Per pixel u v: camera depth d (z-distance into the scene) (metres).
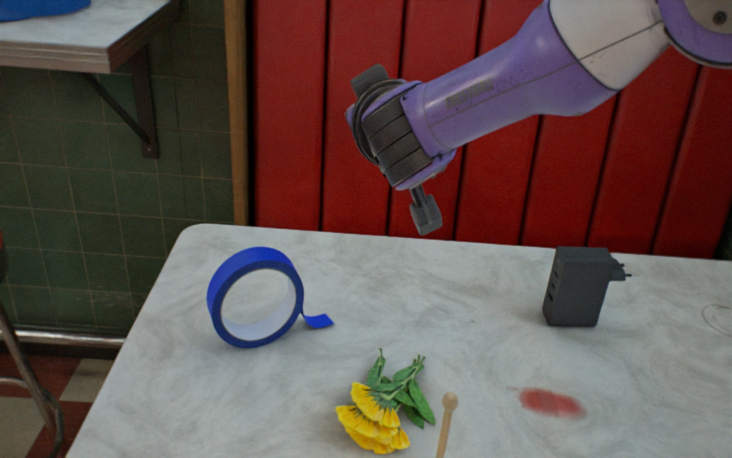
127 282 1.547
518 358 0.636
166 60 1.281
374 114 0.370
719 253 1.317
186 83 1.304
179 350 0.611
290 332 0.645
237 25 1.072
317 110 1.187
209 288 0.587
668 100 1.170
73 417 1.498
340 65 1.151
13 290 1.565
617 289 0.753
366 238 0.811
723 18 0.232
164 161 1.389
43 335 1.436
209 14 1.236
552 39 0.283
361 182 1.240
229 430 0.533
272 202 1.259
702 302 0.743
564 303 0.666
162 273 0.715
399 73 1.188
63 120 1.347
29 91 1.318
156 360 0.597
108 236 1.485
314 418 0.551
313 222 1.277
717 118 1.182
